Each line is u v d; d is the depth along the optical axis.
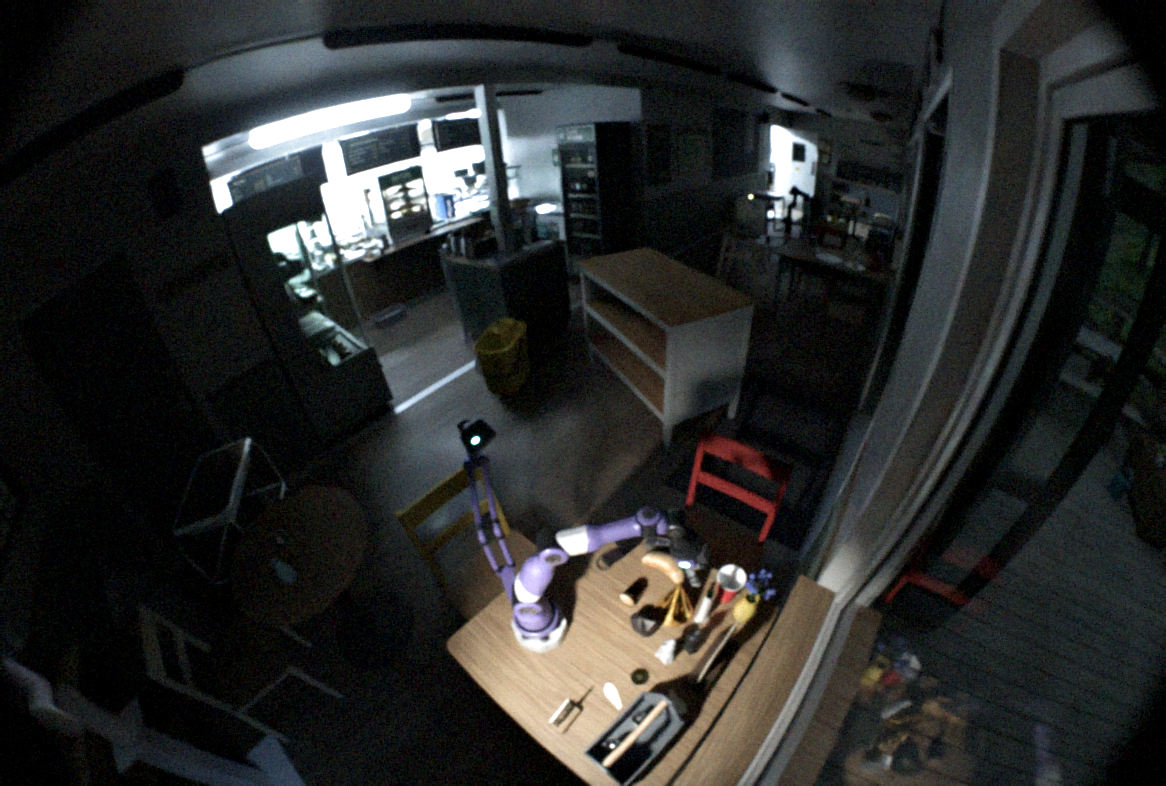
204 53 0.630
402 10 0.993
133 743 0.454
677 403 2.447
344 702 1.385
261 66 0.992
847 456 2.386
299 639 1.518
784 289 4.604
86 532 1.236
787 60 2.221
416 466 2.658
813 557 1.278
